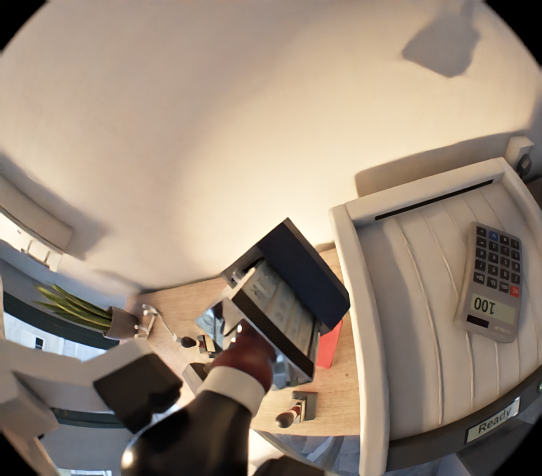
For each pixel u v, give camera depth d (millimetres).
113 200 300
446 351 131
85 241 414
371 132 214
